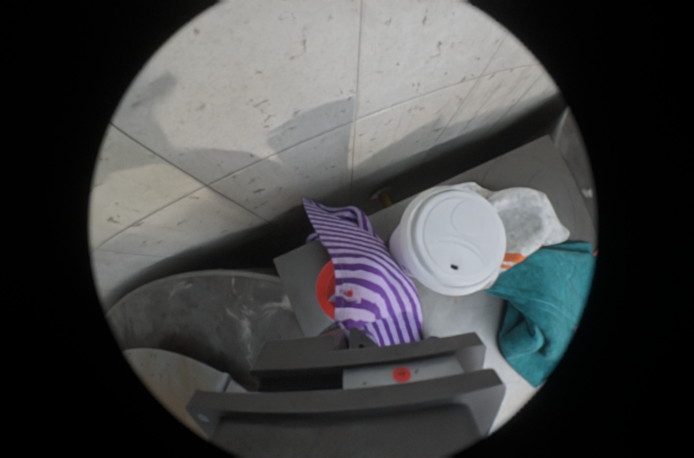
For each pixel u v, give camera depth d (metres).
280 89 0.181
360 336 0.123
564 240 0.334
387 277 0.199
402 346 0.079
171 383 0.269
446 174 0.854
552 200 0.353
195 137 0.185
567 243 0.333
